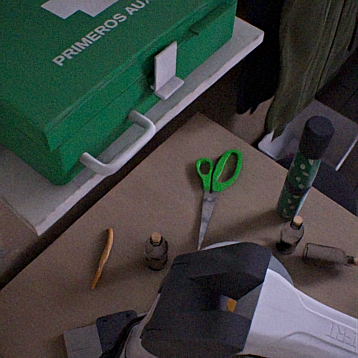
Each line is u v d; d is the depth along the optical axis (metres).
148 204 0.977
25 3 0.505
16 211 0.477
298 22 0.952
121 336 0.689
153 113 0.550
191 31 0.513
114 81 0.457
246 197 0.993
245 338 0.374
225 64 0.599
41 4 0.504
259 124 1.690
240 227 0.956
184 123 1.198
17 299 0.857
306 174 0.830
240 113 1.190
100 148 0.505
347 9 1.137
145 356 0.568
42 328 0.830
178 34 0.505
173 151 1.050
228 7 0.536
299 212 0.978
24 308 0.849
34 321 0.837
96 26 0.485
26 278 0.880
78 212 1.030
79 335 0.817
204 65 0.595
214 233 0.947
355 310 0.867
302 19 0.946
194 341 0.387
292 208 0.921
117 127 0.510
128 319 0.827
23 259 0.955
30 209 0.478
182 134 1.076
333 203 0.993
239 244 0.421
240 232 0.950
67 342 0.809
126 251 0.919
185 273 0.459
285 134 1.916
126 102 0.497
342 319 0.410
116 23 0.488
